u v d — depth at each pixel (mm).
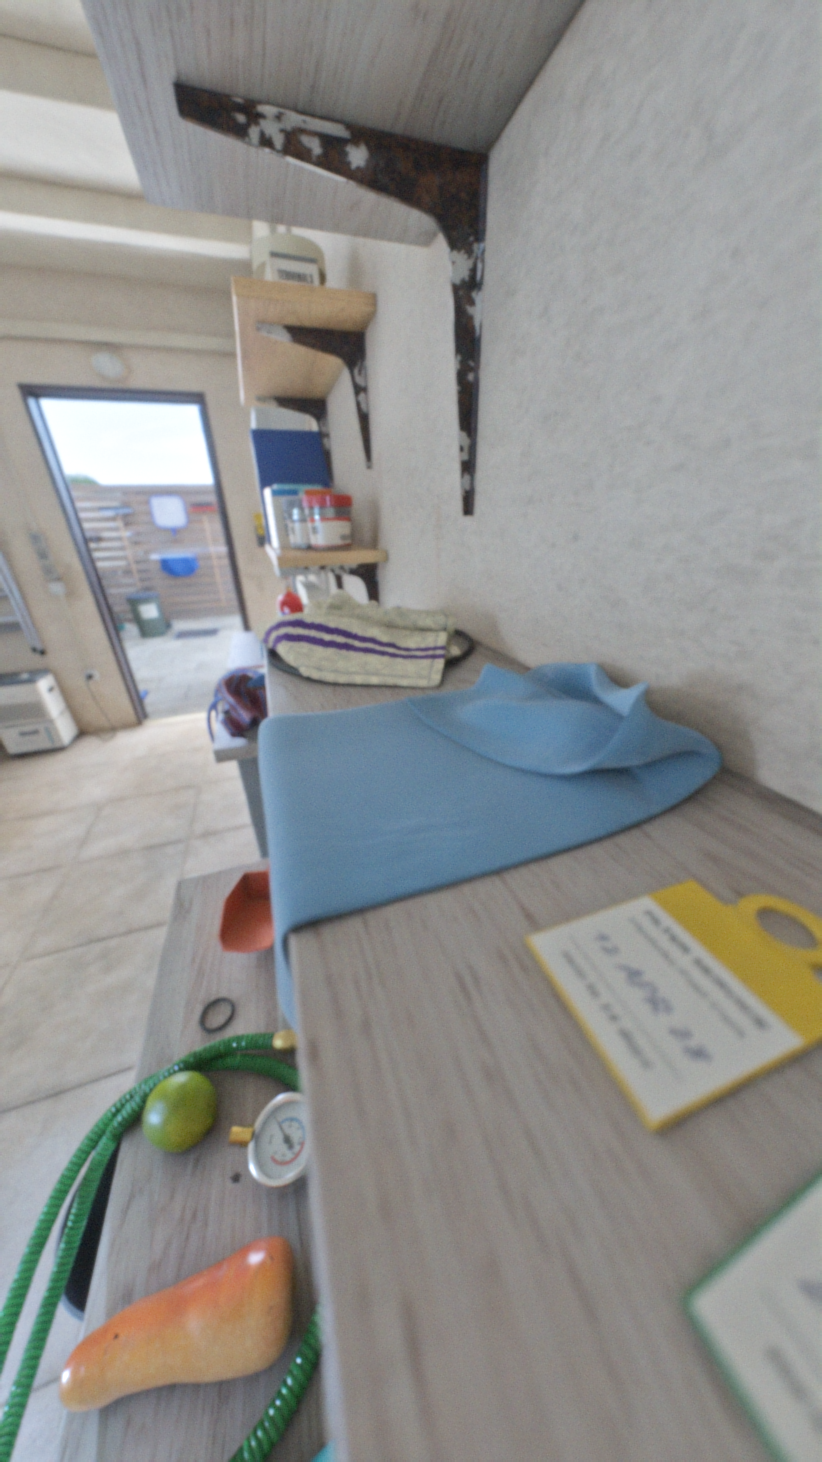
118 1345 279
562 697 276
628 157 225
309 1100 101
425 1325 72
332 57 256
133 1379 272
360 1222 83
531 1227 82
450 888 158
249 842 1993
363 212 385
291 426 1386
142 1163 388
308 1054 110
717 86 183
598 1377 68
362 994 124
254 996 522
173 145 312
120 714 3142
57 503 2528
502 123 303
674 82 198
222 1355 272
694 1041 108
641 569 260
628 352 244
